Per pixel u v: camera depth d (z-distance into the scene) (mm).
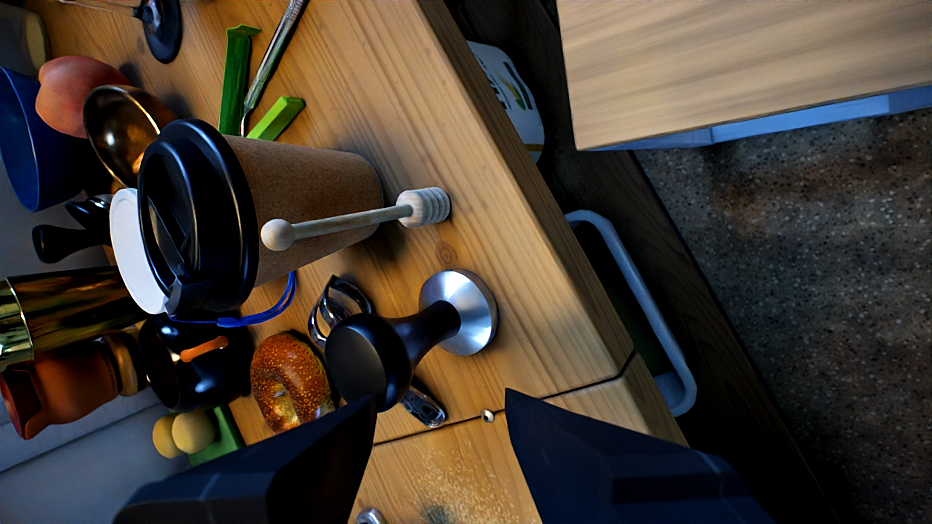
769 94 207
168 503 76
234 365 392
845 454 879
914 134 731
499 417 255
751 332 932
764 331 917
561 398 228
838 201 805
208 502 77
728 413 807
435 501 303
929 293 760
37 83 481
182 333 374
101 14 454
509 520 267
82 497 496
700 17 216
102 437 531
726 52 213
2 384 419
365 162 268
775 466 780
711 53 217
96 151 413
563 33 256
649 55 233
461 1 1163
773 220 869
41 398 397
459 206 240
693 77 223
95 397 431
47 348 383
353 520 371
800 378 897
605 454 87
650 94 236
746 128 754
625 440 95
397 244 273
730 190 901
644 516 79
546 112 890
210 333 383
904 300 781
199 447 457
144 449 554
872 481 862
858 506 884
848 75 190
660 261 823
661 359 842
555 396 232
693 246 963
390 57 246
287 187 205
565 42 257
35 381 398
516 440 142
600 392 214
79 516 488
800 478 761
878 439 843
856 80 189
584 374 217
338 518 115
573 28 252
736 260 920
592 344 211
